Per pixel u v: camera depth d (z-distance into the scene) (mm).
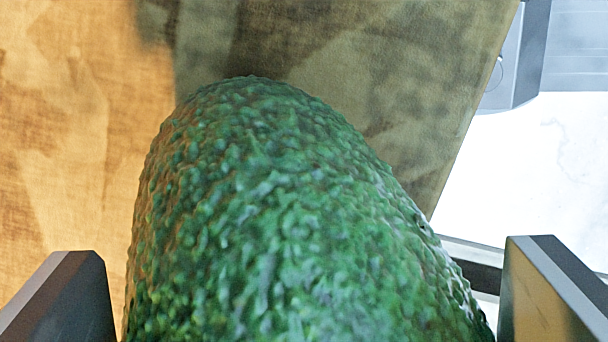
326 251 106
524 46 667
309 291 104
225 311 107
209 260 111
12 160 171
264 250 108
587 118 895
